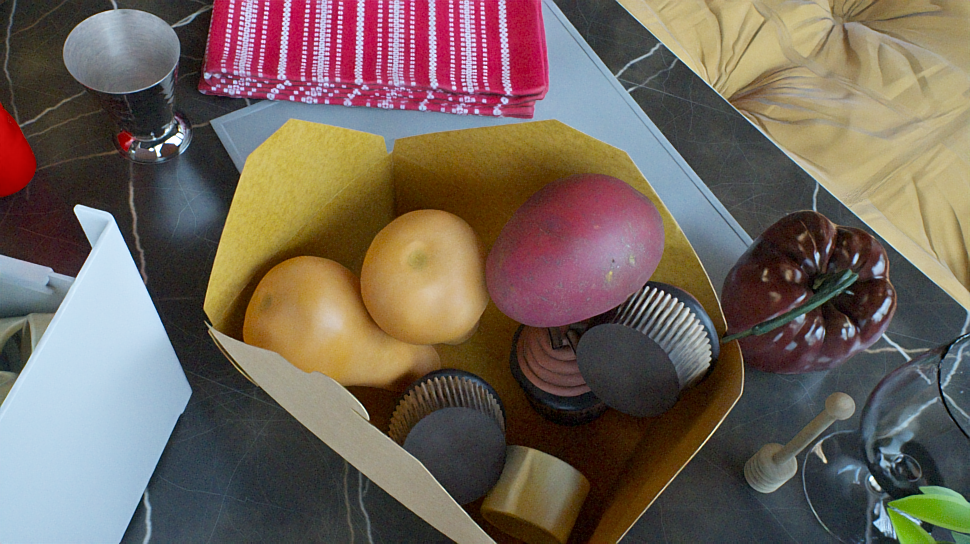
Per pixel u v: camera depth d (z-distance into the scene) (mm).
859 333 520
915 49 1067
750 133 655
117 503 465
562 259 412
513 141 484
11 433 343
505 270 427
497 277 432
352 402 358
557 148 470
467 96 631
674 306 449
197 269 570
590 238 412
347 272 479
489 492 481
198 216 588
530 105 631
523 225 427
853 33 1098
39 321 426
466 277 446
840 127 998
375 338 479
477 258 452
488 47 658
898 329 586
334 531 499
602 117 651
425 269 444
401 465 384
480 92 629
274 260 507
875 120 1001
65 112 619
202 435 519
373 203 562
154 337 450
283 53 641
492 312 568
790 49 1096
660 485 417
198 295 561
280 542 494
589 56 678
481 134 494
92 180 595
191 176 603
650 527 513
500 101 630
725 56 1075
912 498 372
